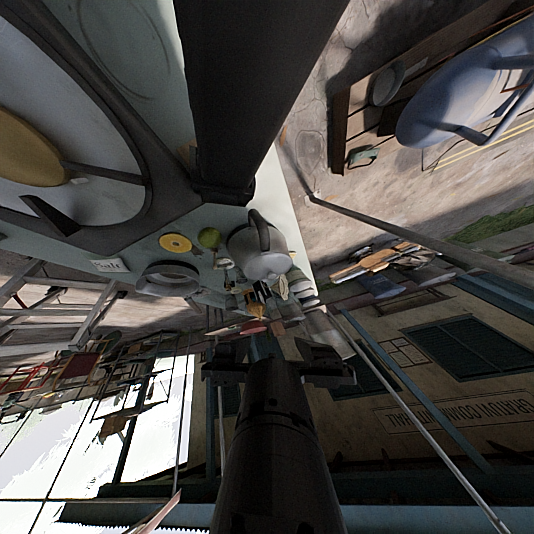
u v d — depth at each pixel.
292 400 0.093
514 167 1.171
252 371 0.130
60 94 0.119
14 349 0.704
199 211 0.297
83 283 0.936
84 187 0.176
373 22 0.482
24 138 0.123
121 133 0.142
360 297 2.719
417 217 1.479
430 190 1.193
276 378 0.111
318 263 1.888
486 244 2.312
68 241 0.231
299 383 0.117
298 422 0.079
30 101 0.119
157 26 0.133
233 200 0.176
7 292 0.748
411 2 0.465
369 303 3.604
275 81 0.055
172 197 0.207
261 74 0.053
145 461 8.227
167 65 0.151
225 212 0.311
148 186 0.185
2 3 0.089
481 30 0.464
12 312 0.734
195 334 3.649
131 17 0.128
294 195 0.968
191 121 0.188
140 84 0.157
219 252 0.417
